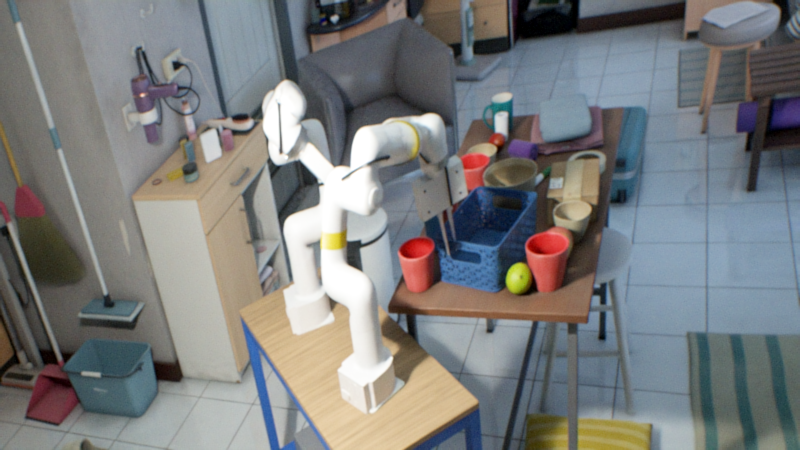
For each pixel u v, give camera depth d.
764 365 2.661
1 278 3.643
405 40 3.925
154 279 3.303
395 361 2.056
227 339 3.263
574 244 2.073
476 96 5.097
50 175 3.235
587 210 2.065
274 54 4.371
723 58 4.520
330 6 4.405
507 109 2.653
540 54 5.347
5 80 3.087
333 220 1.863
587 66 4.975
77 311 3.600
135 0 3.095
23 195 3.267
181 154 3.320
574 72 4.960
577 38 5.383
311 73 3.821
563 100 2.574
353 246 3.100
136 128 3.140
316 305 2.246
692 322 2.918
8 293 3.676
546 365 2.699
